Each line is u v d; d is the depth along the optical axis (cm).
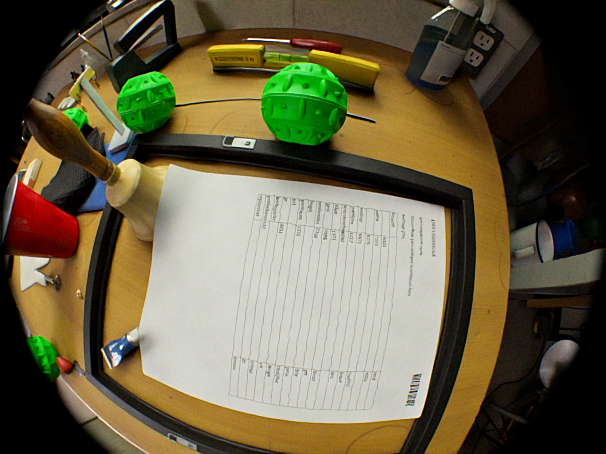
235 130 20.2
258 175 18.8
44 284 14.0
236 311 15.5
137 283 15.8
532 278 15.4
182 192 17.2
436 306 15.5
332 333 15.1
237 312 15.5
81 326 13.7
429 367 14.0
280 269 16.4
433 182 17.1
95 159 9.2
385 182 18.0
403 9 18.9
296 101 13.2
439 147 20.3
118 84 18.8
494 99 24.2
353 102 21.6
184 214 17.2
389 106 21.6
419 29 21.4
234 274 16.3
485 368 13.5
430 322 15.2
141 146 18.5
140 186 13.2
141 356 13.3
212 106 21.4
